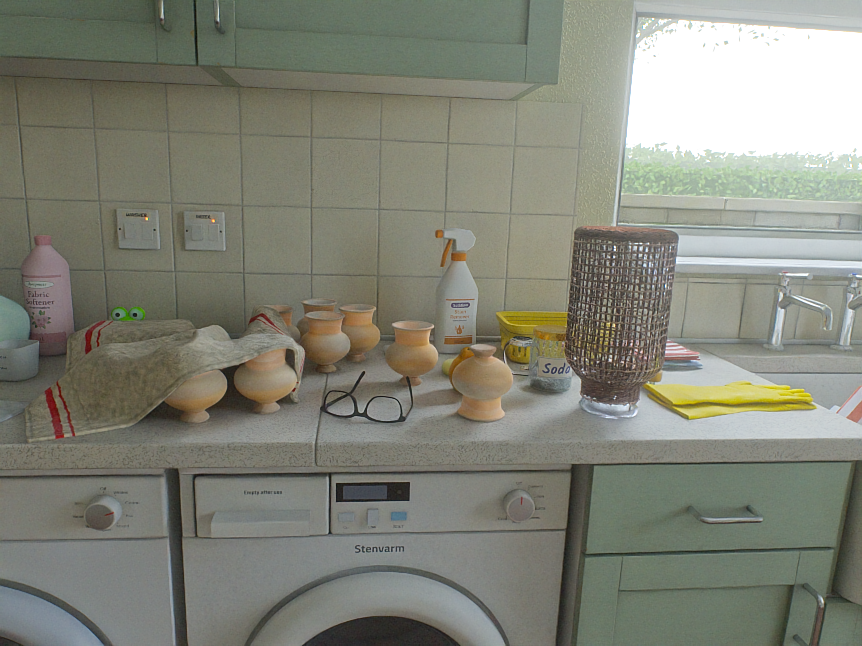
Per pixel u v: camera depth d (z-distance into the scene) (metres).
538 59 1.083
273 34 1.034
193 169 1.362
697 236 1.655
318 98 1.356
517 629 1.041
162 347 0.913
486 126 1.404
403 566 0.997
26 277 1.215
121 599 0.960
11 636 0.907
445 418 0.989
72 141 1.326
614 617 0.997
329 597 0.953
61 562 0.937
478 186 1.431
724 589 1.016
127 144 1.338
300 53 1.044
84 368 0.943
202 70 1.153
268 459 0.877
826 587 1.025
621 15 1.388
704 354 1.452
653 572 0.986
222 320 1.439
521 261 1.478
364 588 0.956
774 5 1.547
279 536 0.965
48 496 0.909
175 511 0.984
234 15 1.025
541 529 1.009
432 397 1.087
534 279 1.490
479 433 0.933
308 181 1.392
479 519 0.986
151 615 0.970
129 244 1.371
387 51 1.057
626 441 0.927
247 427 0.925
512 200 1.445
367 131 1.381
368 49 1.053
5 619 0.900
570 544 1.028
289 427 0.930
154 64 1.040
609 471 0.940
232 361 0.903
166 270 1.402
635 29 1.547
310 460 0.883
